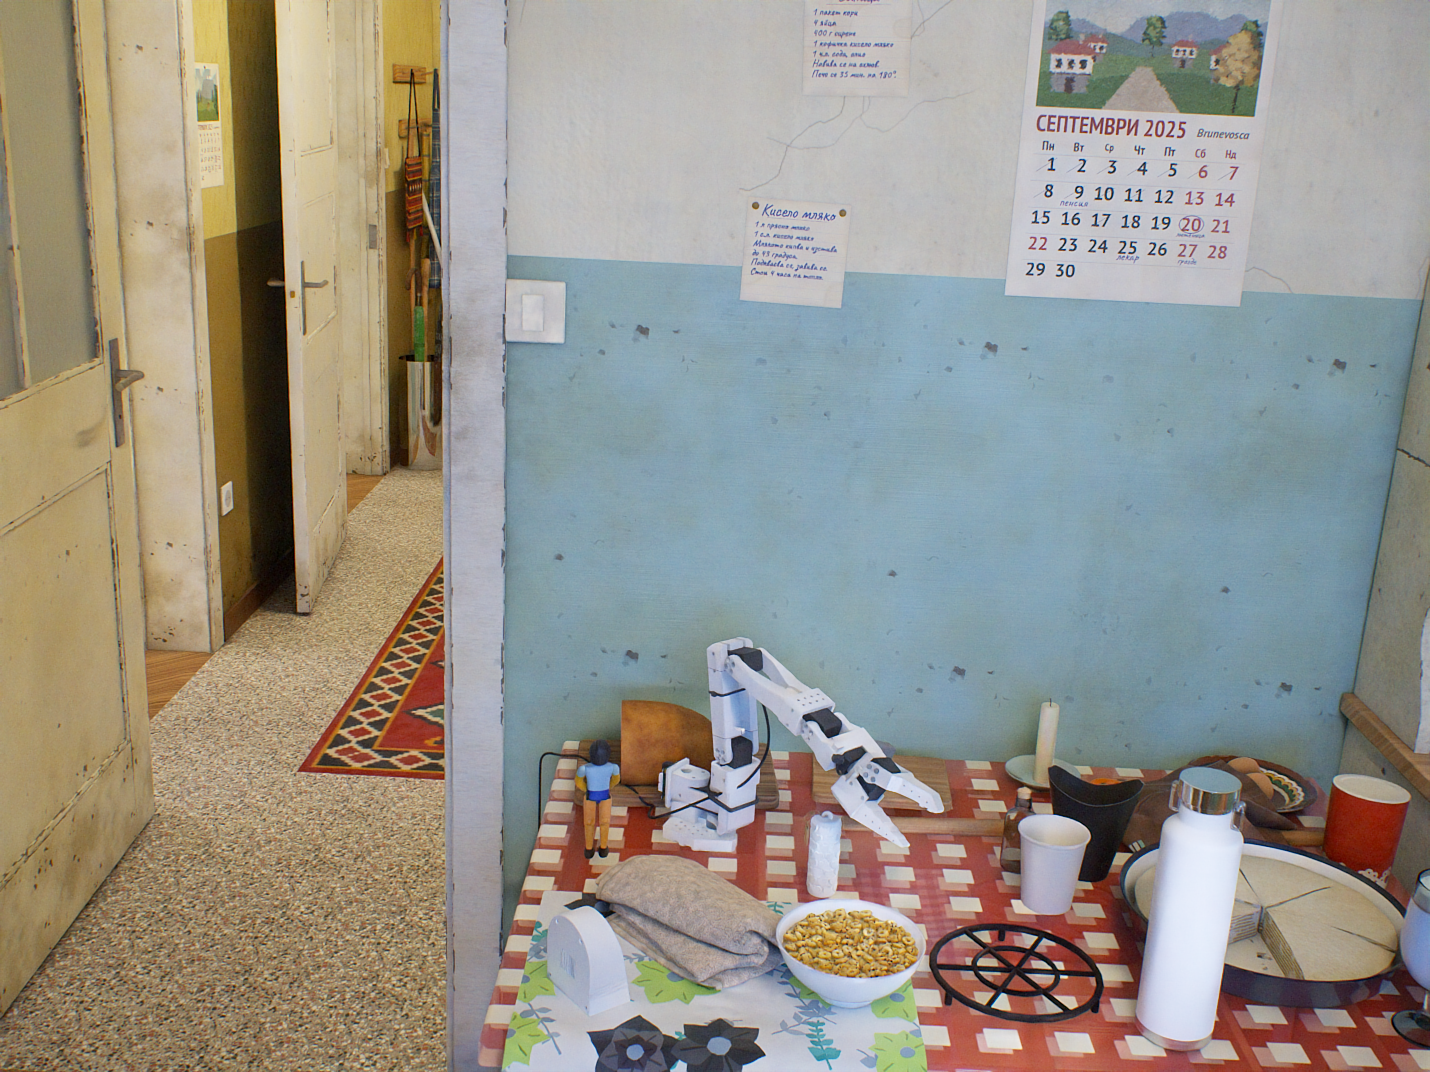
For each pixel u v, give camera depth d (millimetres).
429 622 4699
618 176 1886
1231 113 1853
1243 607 2037
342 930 2985
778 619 2051
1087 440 1974
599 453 1988
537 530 2020
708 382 1959
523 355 1953
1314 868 1759
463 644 2053
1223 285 1913
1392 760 1903
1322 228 1892
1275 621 2042
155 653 4341
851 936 1521
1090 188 1881
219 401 4346
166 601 4328
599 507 2010
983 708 2085
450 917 2190
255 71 4519
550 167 1884
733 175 1884
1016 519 2006
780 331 1939
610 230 1905
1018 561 2023
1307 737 2090
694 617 2052
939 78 1847
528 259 1917
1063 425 1969
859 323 1934
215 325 4281
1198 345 1936
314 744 3812
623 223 1902
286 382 4988
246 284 4533
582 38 1840
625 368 1955
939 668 2068
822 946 1500
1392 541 1965
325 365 4962
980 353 1943
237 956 2880
